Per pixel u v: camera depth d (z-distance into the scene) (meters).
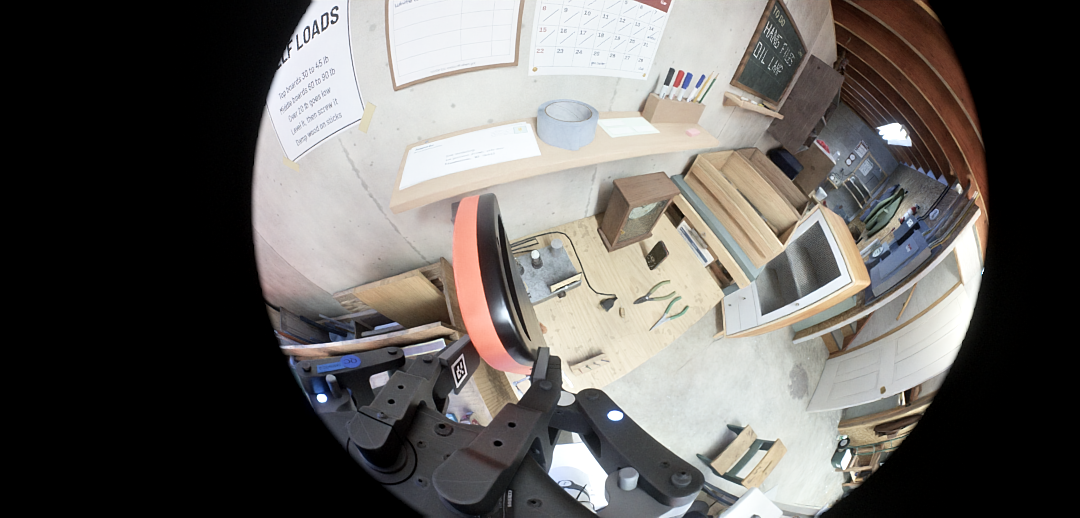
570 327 0.516
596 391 0.058
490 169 0.262
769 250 0.602
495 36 0.216
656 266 0.669
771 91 0.774
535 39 0.259
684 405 0.963
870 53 0.458
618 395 0.968
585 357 0.469
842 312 1.023
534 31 0.247
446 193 0.224
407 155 0.229
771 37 0.471
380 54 0.106
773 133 1.108
